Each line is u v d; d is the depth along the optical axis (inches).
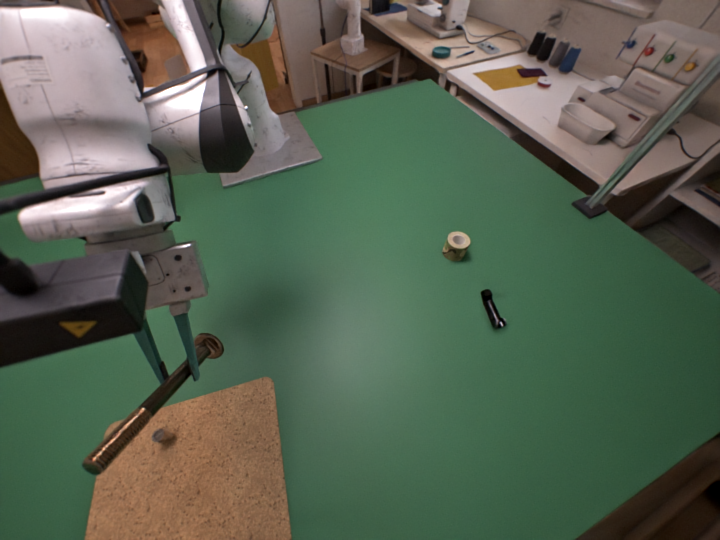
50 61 7.88
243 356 21.53
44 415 19.61
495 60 57.88
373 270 25.60
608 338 21.50
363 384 20.15
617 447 17.63
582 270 24.97
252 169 33.68
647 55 36.33
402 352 21.35
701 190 38.98
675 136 41.48
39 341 5.69
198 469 17.48
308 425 18.80
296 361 21.20
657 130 22.00
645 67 36.92
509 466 17.25
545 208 29.32
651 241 46.12
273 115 33.76
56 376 21.08
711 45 32.19
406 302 23.70
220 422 18.91
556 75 53.39
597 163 38.53
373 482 17.00
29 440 18.78
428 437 18.22
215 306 24.00
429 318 22.83
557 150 41.21
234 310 23.74
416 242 27.28
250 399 19.65
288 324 22.89
